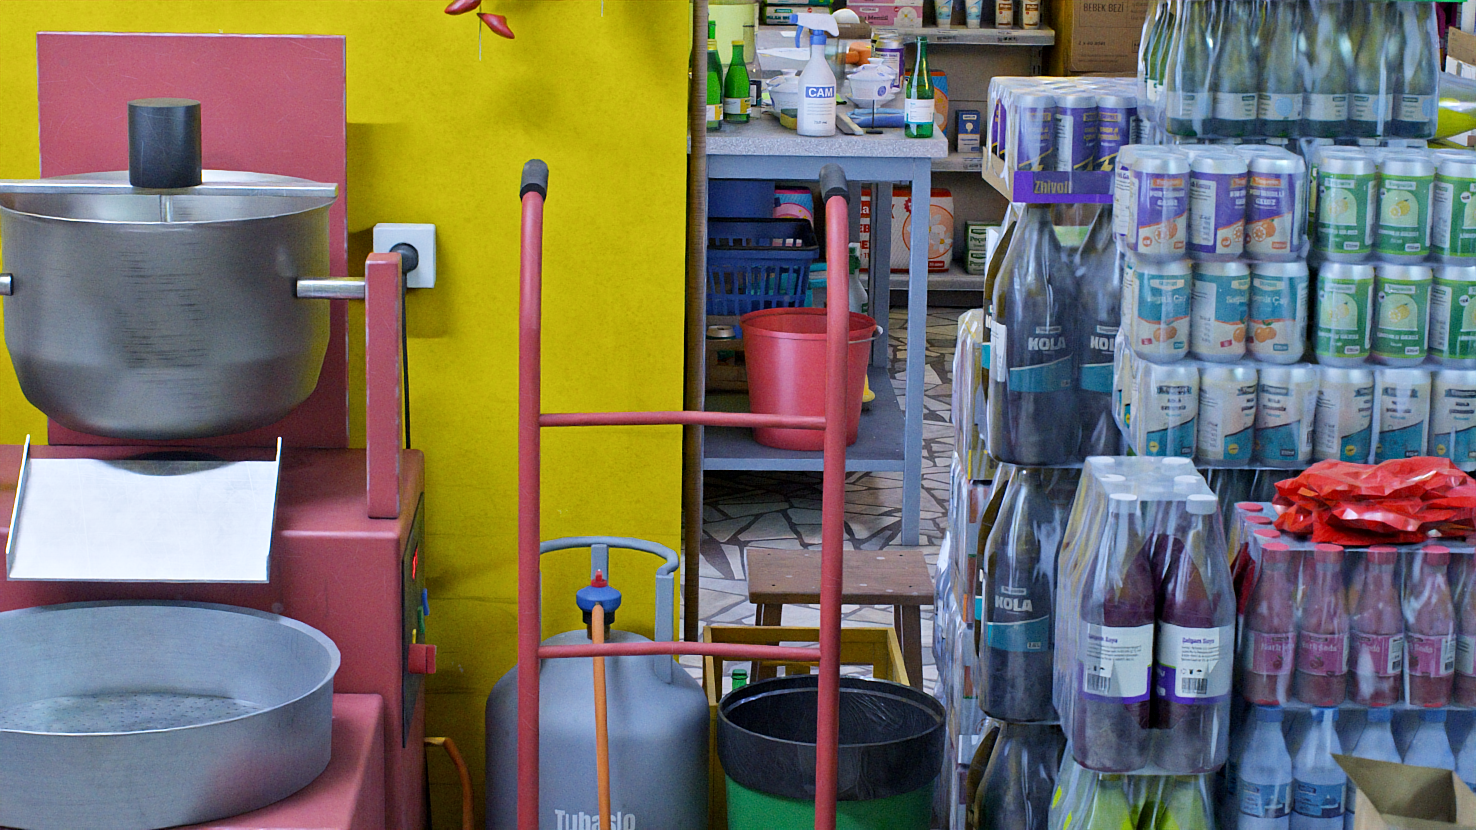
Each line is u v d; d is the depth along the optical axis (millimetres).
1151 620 3260
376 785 3688
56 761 3274
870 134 6267
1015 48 9040
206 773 3321
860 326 6554
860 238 8890
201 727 3302
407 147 4168
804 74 6206
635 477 4277
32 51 4125
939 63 9043
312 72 4047
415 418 4250
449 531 4286
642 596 4315
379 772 3730
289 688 3682
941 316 8831
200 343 3692
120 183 3830
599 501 4283
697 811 4136
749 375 6467
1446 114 4002
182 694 3752
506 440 4261
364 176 4175
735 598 6007
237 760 3341
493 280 4211
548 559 4299
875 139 6201
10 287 3749
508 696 4101
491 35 4139
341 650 3778
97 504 3729
